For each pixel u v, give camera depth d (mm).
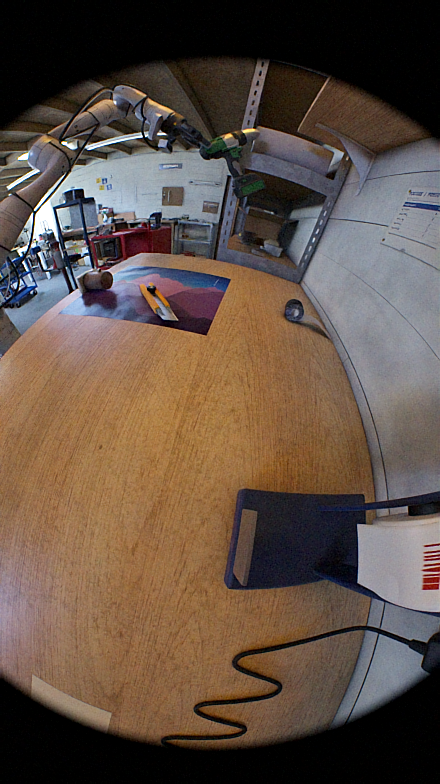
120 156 1082
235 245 636
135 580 101
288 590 109
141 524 132
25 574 66
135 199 1972
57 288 2022
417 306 134
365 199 167
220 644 72
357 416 247
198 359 249
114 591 90
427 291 111
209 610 94
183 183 1748
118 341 247
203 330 288
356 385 275
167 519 139
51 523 107
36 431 151
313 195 411
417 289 127
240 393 229
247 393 231
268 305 394
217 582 112
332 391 266
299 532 128
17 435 140
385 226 148
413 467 129
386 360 205
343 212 265
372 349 238
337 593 102
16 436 139
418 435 133
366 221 193
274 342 306
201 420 200
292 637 74
